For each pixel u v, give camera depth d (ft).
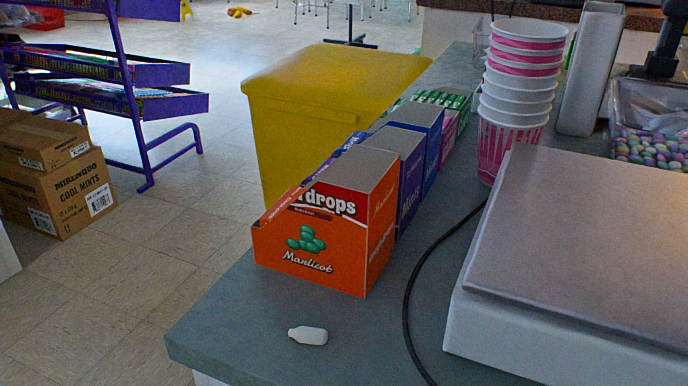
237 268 1.560
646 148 2.099
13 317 5.270
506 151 1.762
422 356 1.274
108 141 8.930
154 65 7.065
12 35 8.121
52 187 6.069
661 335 0.980
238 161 8.316
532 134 1.813
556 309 1.047
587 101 2.309
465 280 1.120
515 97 1.734
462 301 1.131
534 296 1.074
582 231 1.279
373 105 3.440
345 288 1.464
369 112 3.424
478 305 1.119
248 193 7.463
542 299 1.066
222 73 12.170
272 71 3.954
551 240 1.245
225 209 7.092
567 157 1.630
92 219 6.770
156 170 7.621
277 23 16.612
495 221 1.314
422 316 1.394
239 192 7.484
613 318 1.019
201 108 8.262
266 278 1.522
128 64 6.872
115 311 5.376
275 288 1.485
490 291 1.095
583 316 1.028
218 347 1.293
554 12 4.006
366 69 4.010
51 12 15.727
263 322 1.369
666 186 1.478
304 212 1.378
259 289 1.481
